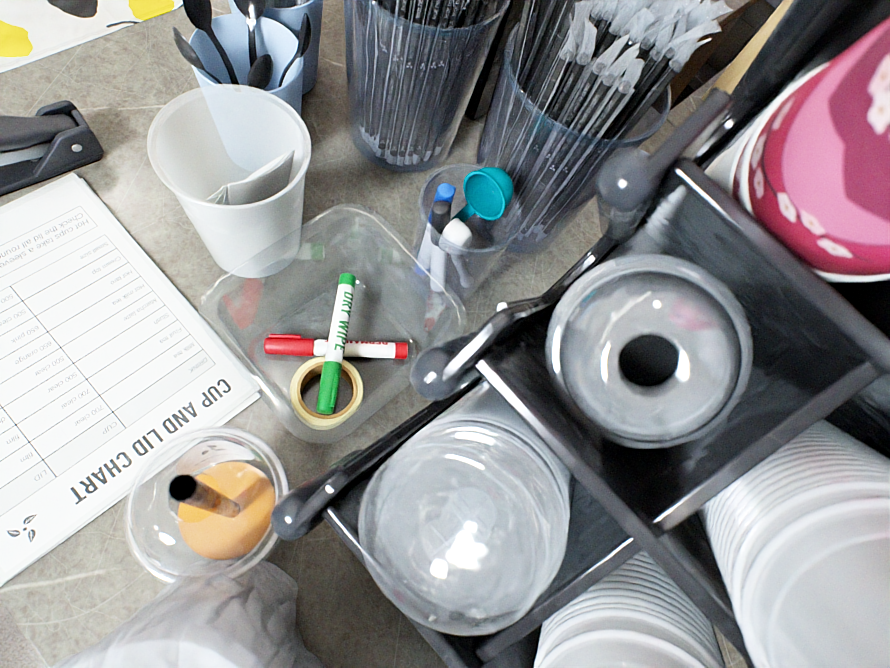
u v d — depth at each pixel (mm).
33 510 403
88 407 438
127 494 422
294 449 461
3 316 451
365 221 562
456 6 415
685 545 249
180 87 579
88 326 462
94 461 424
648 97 399
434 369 234
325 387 444
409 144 561
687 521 291
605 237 364
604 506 229
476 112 629
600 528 274
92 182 517
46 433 425
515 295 565
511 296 563
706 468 234
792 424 213
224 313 494
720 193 203
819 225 174
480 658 268
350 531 272
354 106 618
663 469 273
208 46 481
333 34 654
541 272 582
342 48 648
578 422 275
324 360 468
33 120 478
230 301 500
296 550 432
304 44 449
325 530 442
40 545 395
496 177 424
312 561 431
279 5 516
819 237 181
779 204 192
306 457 461
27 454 417
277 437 462
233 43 497
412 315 532
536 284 575
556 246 600
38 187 504
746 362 309
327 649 411
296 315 508
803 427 212
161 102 567
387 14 430
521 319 260
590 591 269
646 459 307
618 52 390
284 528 267
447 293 549
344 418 452
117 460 427
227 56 485
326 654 409
